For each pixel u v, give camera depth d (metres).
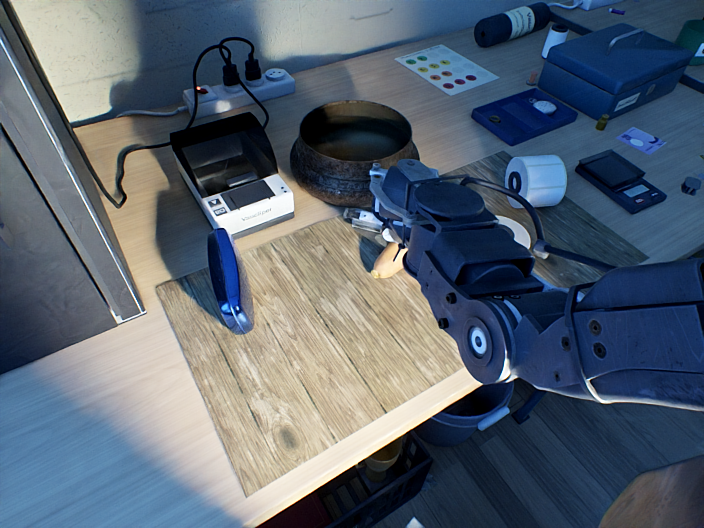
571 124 0.980
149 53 0.952
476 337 0.336
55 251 0.498
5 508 0.480
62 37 0.860
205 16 0.962
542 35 1.262
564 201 0.814
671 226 0.783
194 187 0.731
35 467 0.507
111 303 0.592
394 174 0.492
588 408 1.367
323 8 1.084
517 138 0.911
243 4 0.986
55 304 0.541
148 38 0.934
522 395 1.387
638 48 1.017
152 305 0.649
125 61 0.939
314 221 0.768
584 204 0.814
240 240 0.735
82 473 0.504
